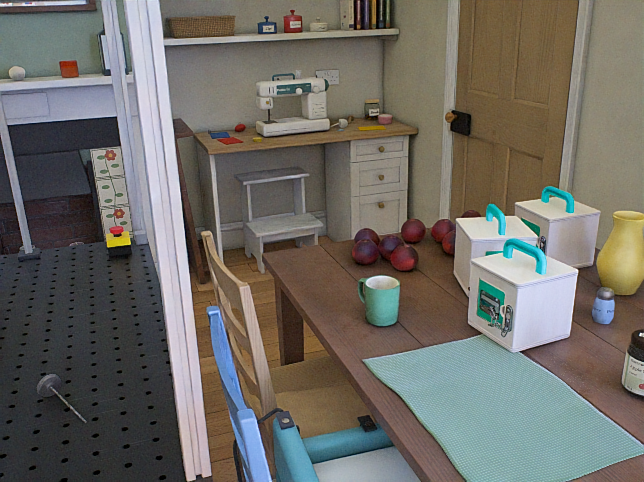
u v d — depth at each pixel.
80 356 1.387
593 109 2.322
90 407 1.209
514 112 2.762
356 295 1.568
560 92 2.473
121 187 3.262
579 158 2.426
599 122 2.303
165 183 0.853
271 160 3.881
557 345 1.319
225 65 3.604
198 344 2.866
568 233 1.633
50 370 1.337
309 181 4.011
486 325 1.350
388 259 1.764
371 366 1.257
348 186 3.653
